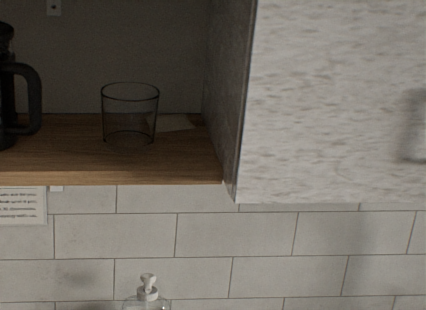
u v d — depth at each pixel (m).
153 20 1.318
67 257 1.533
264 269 1.580
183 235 1.526
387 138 1.121
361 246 1.568
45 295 1.575
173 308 1.613
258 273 1.584
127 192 1.470
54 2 1.287
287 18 1.023
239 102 1.108
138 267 1.556
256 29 1.027
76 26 1.314
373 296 1.634
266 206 1.506
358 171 1.145
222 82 1.219
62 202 1.471
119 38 1.330
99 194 1.468
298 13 1.021
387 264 1.595
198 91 1.387
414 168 1.149
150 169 1.210
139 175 1.209
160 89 1.381
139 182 1.215
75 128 1.332
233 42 1.140
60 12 1.296
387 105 1.095
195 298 1.604
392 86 1.081
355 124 1.106
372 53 1.055
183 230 1.521
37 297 1.576
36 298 1.577
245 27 1.067
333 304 1.637
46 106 1.382
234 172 1.154
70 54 1.338
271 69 1.057
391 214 1.535
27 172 1.193
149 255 1.544
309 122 1.100
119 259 1.544
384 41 1.048
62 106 1.384
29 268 1.540
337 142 1.118
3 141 1.237
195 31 1.333
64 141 1.287
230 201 1.495
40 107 1.186
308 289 1.613
